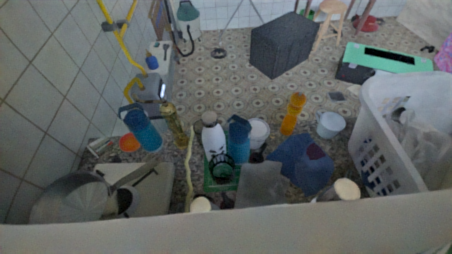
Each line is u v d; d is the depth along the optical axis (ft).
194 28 8.294
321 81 7.154
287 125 2.385
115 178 2.086
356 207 0.430
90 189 1.882
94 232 0.421
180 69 7.850
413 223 0.406
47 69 2.114
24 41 1.866
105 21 3.296
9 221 1.582
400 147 1.506
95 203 1.805
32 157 1.868
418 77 1.950
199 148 2.493
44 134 2.018
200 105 6.719
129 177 1.680
